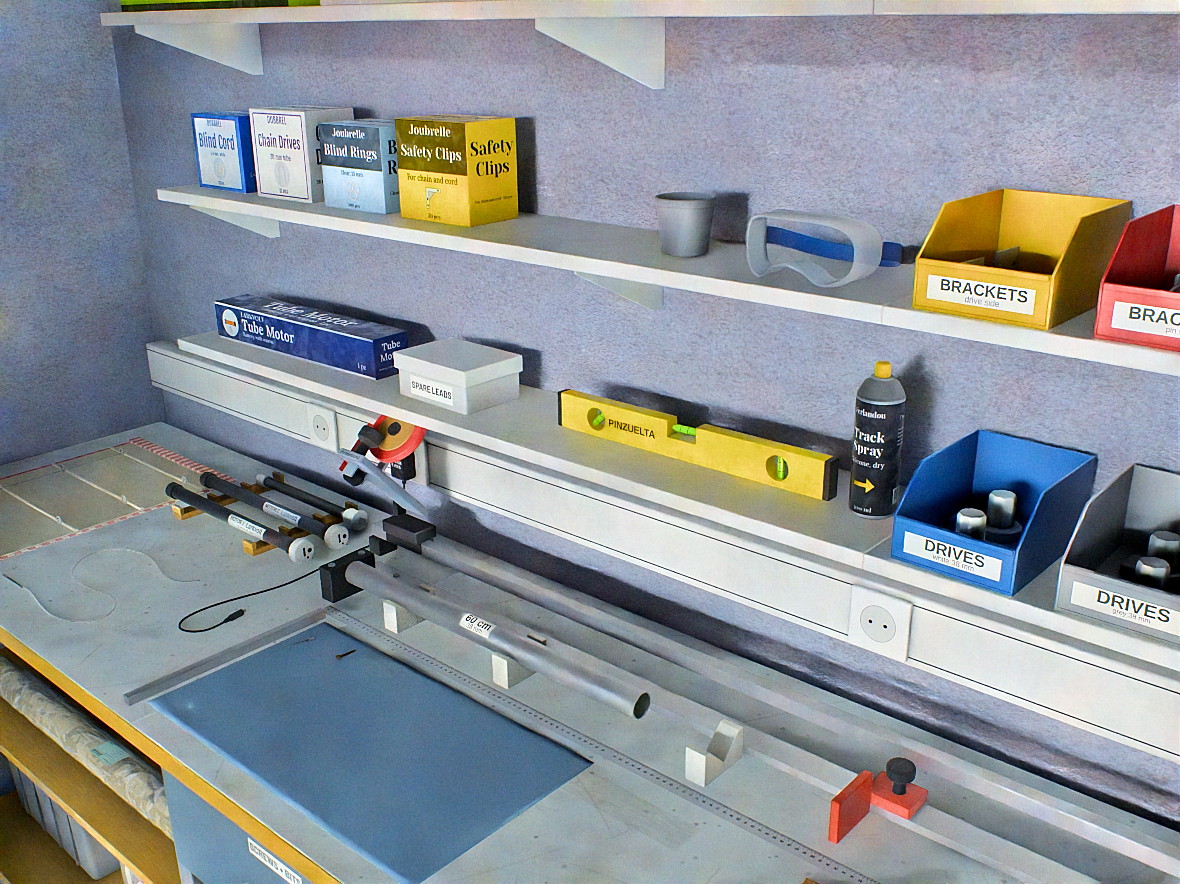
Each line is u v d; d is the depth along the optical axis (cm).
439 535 210.0
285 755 147.1
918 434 143.0
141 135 247.8
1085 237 110.0
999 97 125.3
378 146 173.5
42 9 233.3
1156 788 134.5
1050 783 140.2
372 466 184.2
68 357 253.7
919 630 144.6
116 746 203.4
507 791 139.9
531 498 187.0
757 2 111.5
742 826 133.5
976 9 97.9
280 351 206.7
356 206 180.7
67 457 249.7
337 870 127.2
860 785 131.3
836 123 139.0
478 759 146.1
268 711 156.7
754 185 149.0
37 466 244.8
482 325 191.2
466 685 162.5
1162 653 108.3
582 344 177.1
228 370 240.3
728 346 158.8
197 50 201.9
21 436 249.7
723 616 172.9
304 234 217.6
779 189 146.7
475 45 175.1
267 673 165.8
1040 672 135.0
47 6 233.9
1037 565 121.2
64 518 218.2
